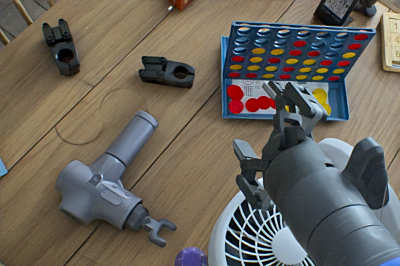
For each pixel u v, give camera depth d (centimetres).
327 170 44.5
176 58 92.7
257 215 68.1
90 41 90.9
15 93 84.7
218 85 92.1
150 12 95.5
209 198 83.8
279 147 49.8
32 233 76.8
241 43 81.2
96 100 86.8
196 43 94.7
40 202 78.7
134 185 83.0
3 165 79.2
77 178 75.4
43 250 76.1
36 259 75.5
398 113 96.8
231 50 81.8
